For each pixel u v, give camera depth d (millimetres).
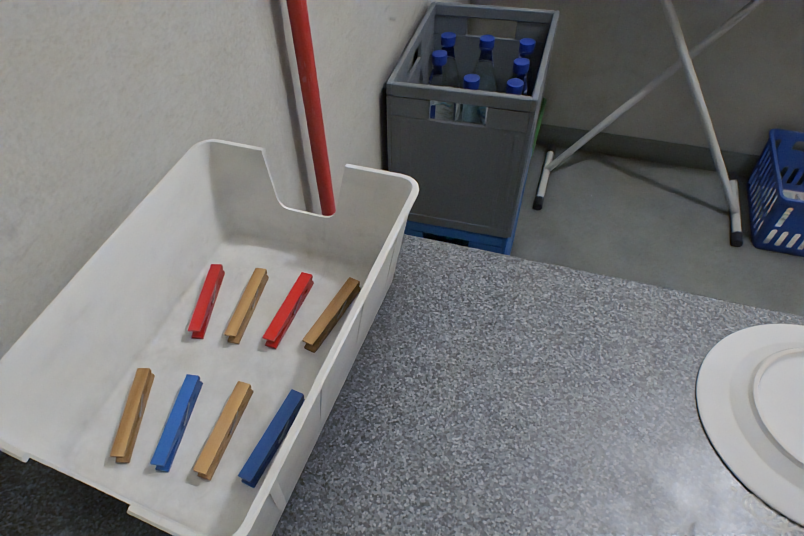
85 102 415
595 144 1916
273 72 673
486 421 389
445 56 1191
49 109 387
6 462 404
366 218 455
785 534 324
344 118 935
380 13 979
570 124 1902
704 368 395
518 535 340
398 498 362
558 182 1862
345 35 855
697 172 1831
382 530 350
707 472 352
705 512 337
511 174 1105
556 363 413
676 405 383
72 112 406
